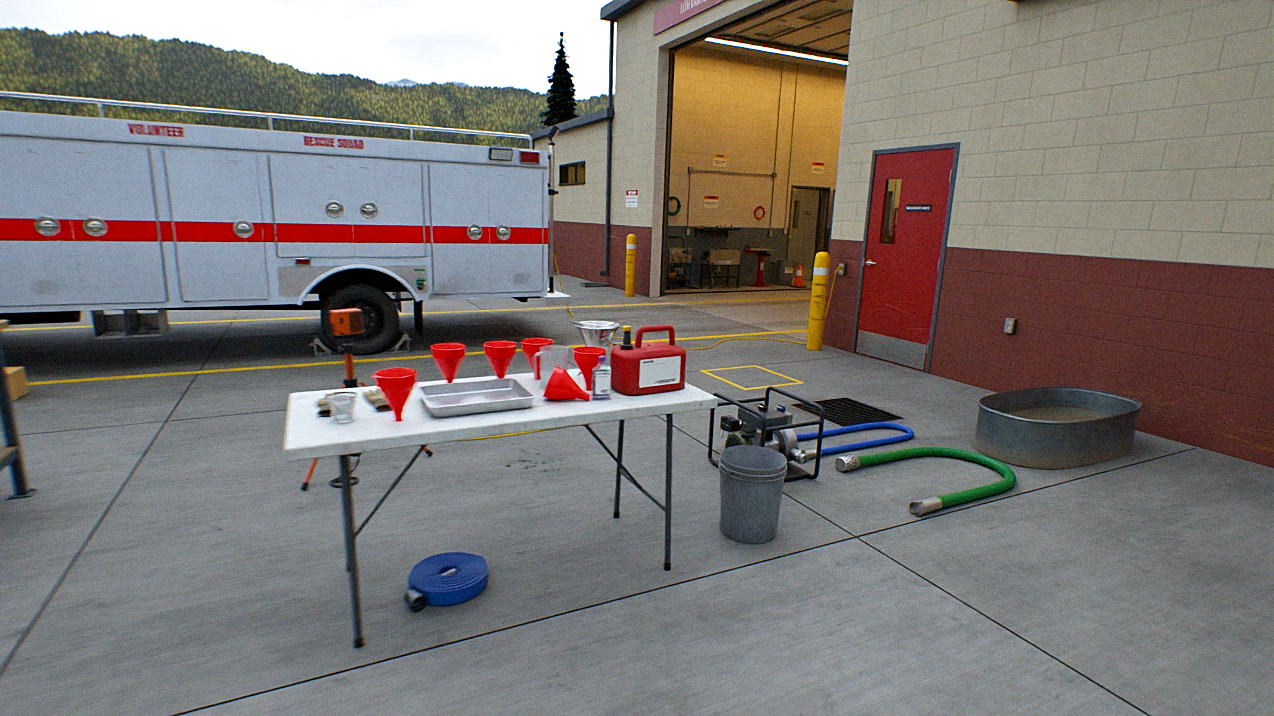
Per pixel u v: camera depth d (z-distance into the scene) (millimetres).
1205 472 3850
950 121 5768
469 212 6285
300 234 5681
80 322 7449
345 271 6556
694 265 13211
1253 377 4013
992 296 5526
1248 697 1999
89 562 2551
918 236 6159
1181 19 4212
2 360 2974
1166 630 2321
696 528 2975
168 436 3937
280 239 5621
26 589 2364
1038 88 5060
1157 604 2480
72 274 5042
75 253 5023
